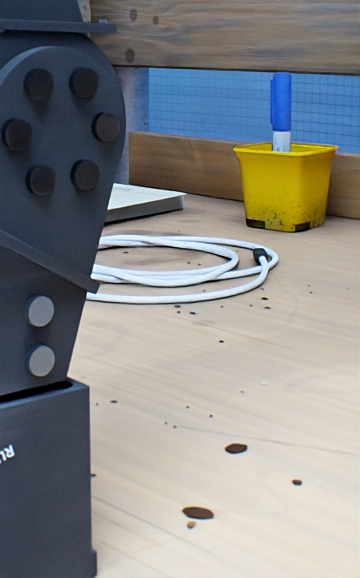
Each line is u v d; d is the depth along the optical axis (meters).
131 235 0.946
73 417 0.371
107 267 0.847
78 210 0.369
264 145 1.071
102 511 0.435
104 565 0.391
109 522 0.426
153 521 0.426
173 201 1.128
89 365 0.623
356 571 0.385
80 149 0.368
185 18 1.292
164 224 1.054
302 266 0.869
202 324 0.705
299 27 1.167
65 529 0.373
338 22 1.128
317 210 1.027
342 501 0.442
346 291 0.787
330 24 1.136
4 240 0.346
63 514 0.372
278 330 0.690
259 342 0.665
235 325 0.702
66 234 0.367
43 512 0.367
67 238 0.367
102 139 0.369
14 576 0.362
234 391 0.577
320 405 0.554
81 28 0.373
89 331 0.692
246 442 0.506
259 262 0.885
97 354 0.643
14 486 0.359
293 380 0.593
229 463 0.482
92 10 1.416
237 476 0.468
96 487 0.458
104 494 0.451
